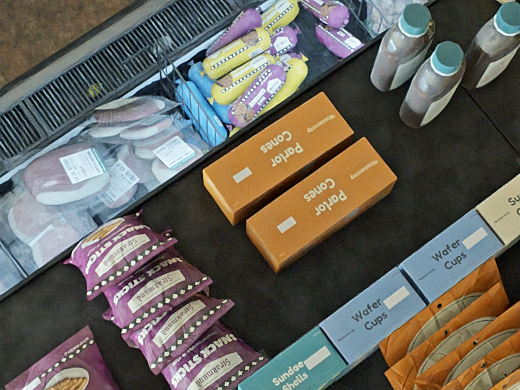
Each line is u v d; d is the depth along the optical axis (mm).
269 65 2340
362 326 1311
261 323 1515
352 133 1522
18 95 2082
